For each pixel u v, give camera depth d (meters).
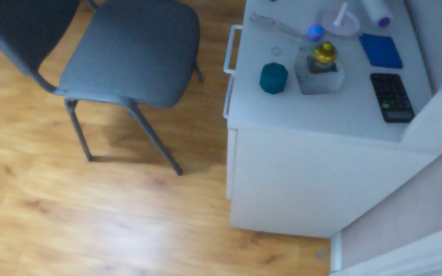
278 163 0.679
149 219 1.223
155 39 1.063
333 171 0.682
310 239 1.206
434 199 0.591
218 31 1.757
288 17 0.707
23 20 0.822
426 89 0.619
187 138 1.409
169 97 0.958
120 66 0.984
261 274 1.135
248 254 1.171
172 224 1.217
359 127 0.564
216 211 1.250
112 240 1.173
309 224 1.061
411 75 0.636
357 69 0.635
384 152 0.584
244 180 0.784
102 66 0.984
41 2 0.893
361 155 0.605
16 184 1.263
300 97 0.592
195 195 1.280
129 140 1.394
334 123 0.566
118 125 1.430
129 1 1.138
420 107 0.594
